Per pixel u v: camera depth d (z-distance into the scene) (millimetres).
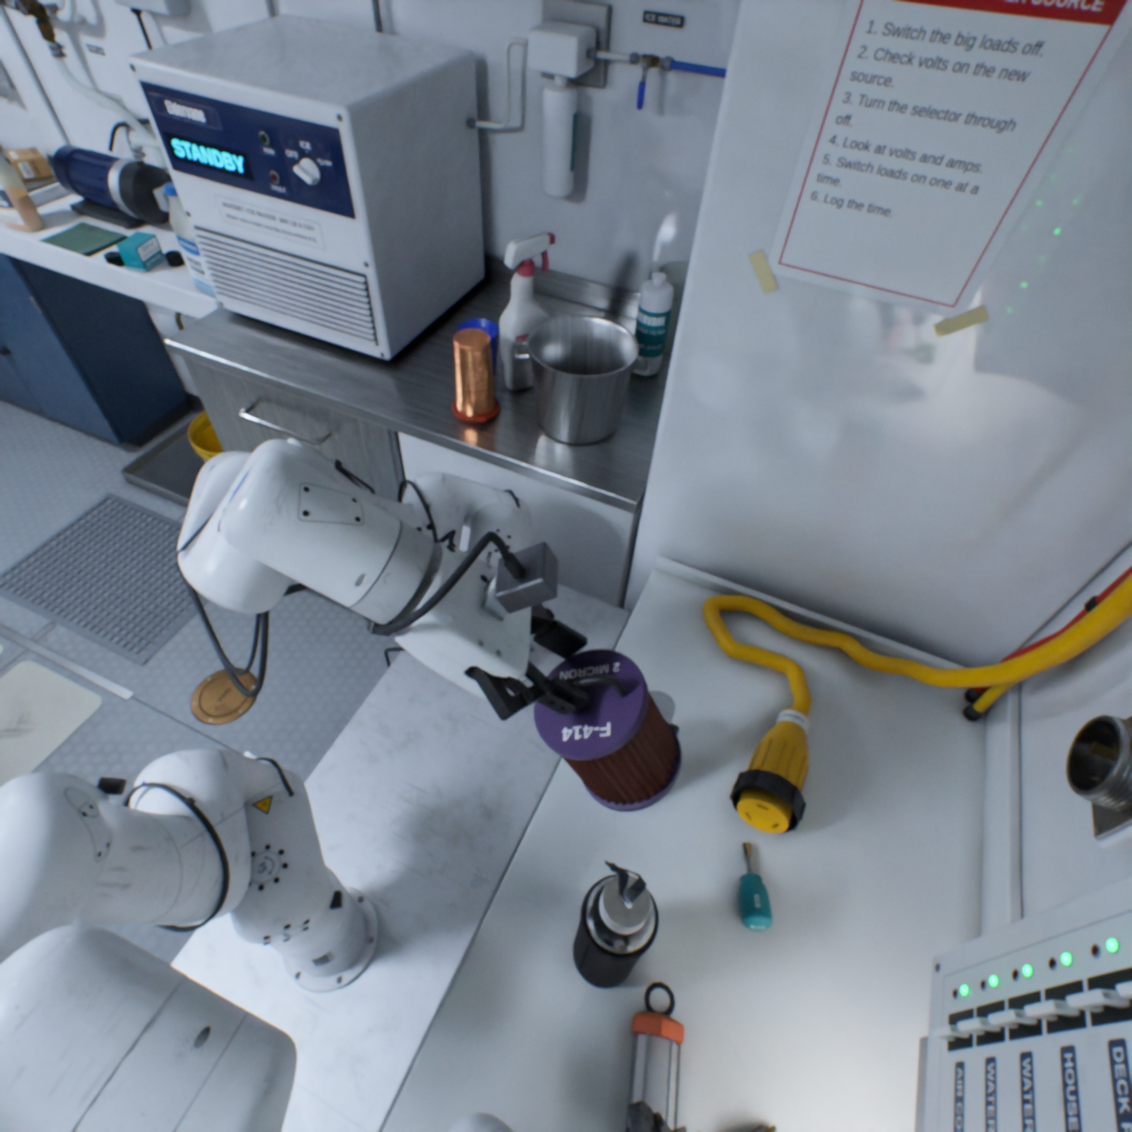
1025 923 495
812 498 950
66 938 366
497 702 505
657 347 1374
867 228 691
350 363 1418
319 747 1808
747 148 689
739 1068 696
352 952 861
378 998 865
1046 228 632
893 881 821
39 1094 327
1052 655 738
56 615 2043
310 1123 786
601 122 1333
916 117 616
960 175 631
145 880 528
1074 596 890
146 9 1503
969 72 582
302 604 2113
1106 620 674
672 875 815
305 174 1136
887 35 587
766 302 788
